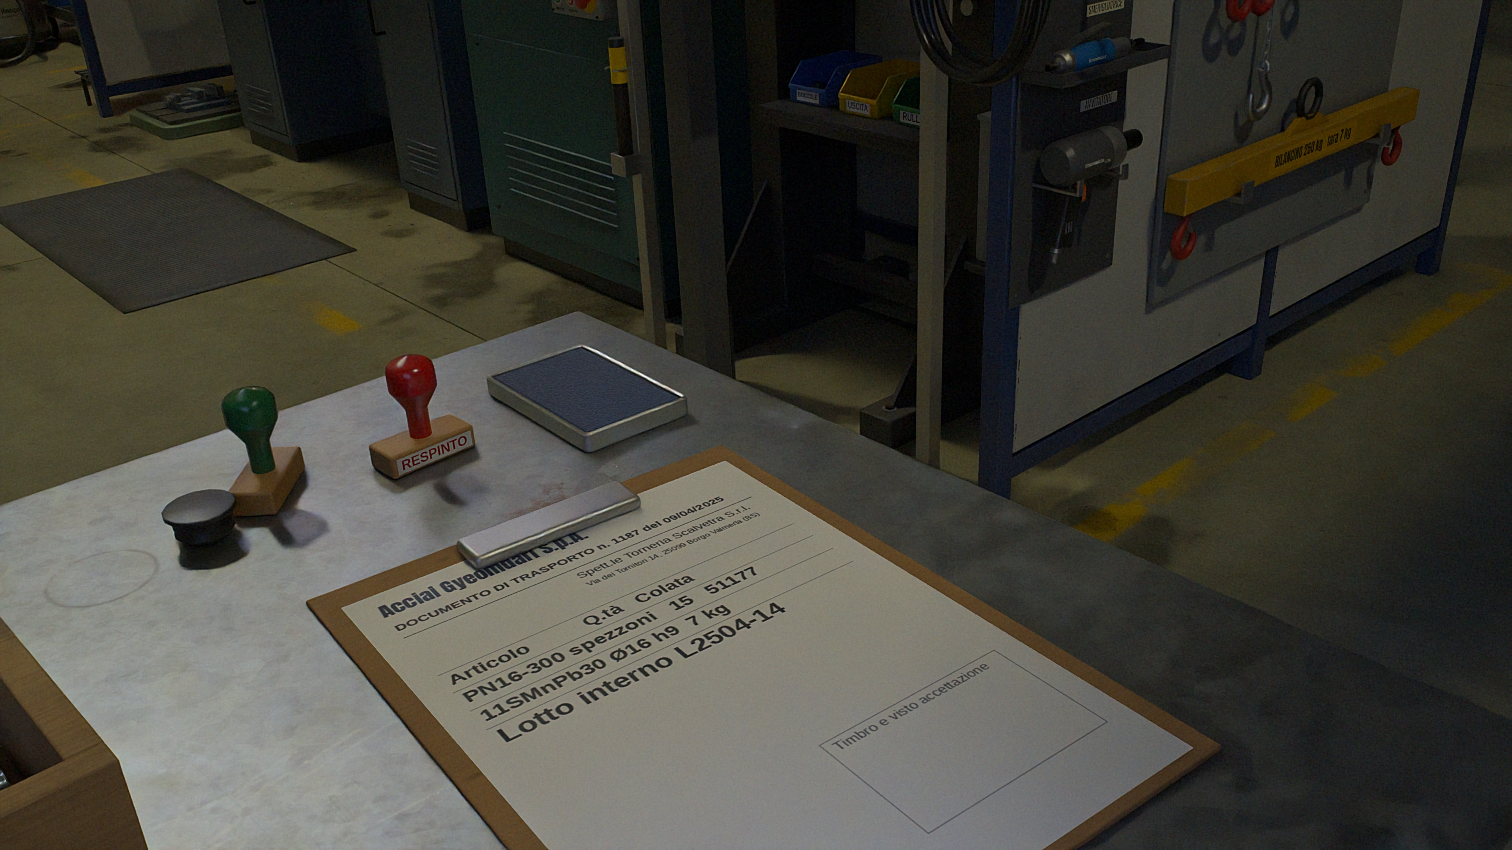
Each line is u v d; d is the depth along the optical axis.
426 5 3.380
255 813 0.487
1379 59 2.532
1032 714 0.514
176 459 0.740
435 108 3.523
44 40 6.545
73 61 6.066
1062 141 1.885
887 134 2.414
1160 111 2.115
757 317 2.858
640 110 2.541
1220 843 0.455
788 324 2.920
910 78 2.471
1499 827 0.457
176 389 2.786
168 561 0.645
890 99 2.509
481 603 0.596
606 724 0.518
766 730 0.512
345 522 0.672
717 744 0.506
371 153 4.425
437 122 3.540
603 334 0.877
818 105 2.606
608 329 0.885
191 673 0.564
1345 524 2.142
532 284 3.263
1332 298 2.778
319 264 3.454
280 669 0.564
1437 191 2.958
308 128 4.334
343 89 4.372
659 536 0.642
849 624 0.571
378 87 4.325
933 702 0.523
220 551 0.651
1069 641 0.560
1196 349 2.439
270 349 2.959
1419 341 2.763
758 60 2.693
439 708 0.531
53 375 2.876
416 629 0.580
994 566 0.613
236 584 0.624
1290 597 1.968
